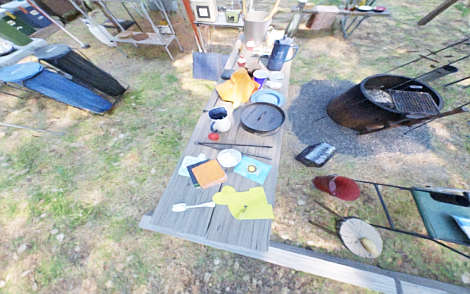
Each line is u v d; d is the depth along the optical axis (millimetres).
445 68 1600
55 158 1342
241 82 581
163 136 1431
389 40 2199
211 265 923
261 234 408
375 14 1801
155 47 2291
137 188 1182
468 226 645
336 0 3037
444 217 720
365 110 1135
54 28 2637
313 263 853
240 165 480
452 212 734
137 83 1852
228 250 896
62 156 1352
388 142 1329
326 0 3052
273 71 773
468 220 659
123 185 1198
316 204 1083
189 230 418
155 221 432
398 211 1046
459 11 2595
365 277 816
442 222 705
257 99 671
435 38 2191
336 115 1409
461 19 2466
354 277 818
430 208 734
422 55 1950
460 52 1993
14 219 1092
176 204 446
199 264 927
